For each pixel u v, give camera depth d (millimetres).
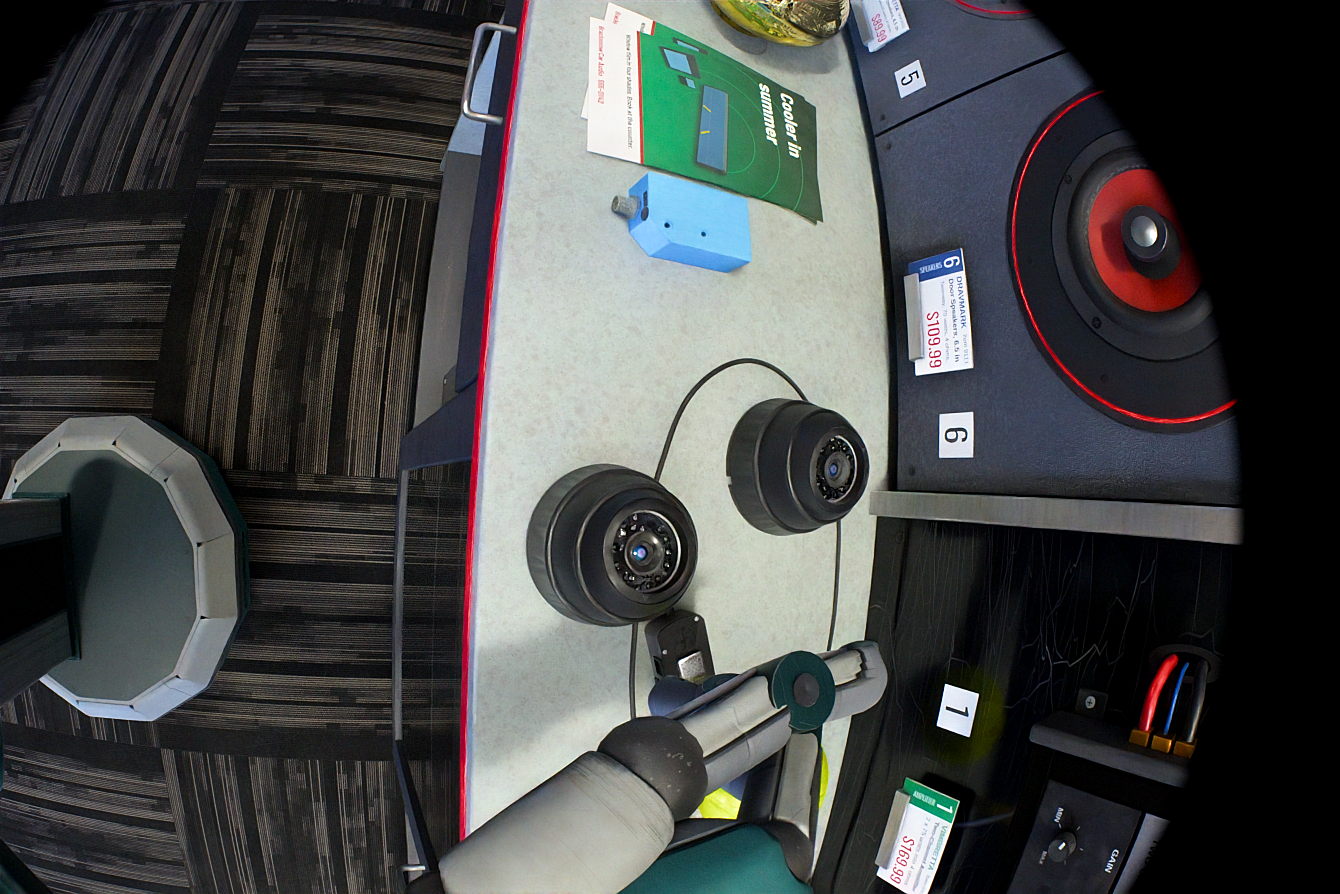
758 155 415
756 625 431
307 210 1107
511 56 477
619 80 372
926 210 400
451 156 1109
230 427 1085
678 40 388
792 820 98
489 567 361
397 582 1079
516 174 354
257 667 1121
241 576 973
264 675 1126
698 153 396
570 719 384
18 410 895
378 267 1170
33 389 908
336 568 1174
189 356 1044
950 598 390
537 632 374
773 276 426
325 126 1099
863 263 462
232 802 1098
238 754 1105
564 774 99
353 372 1168
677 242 361
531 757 376
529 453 367
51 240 887
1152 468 230
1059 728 246
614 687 394
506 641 367
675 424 396
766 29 366
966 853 327
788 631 443
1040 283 304
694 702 114
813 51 446
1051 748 248
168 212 993
